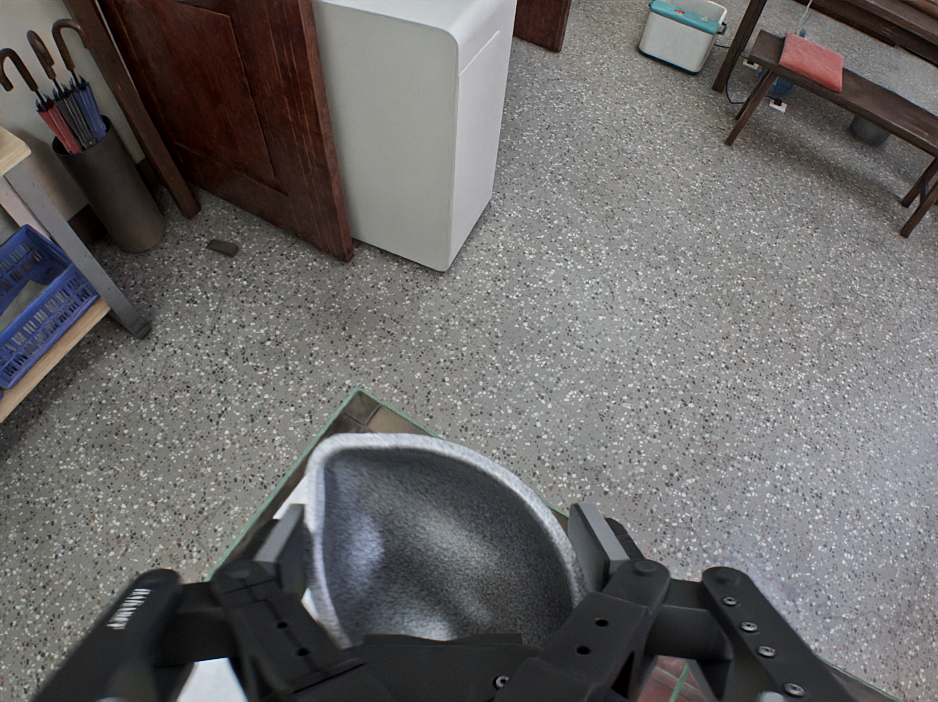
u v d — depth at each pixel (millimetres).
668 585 113
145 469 1432
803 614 1306
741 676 89
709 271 1894
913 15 1756
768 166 2230
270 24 1114
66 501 1365
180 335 1657
